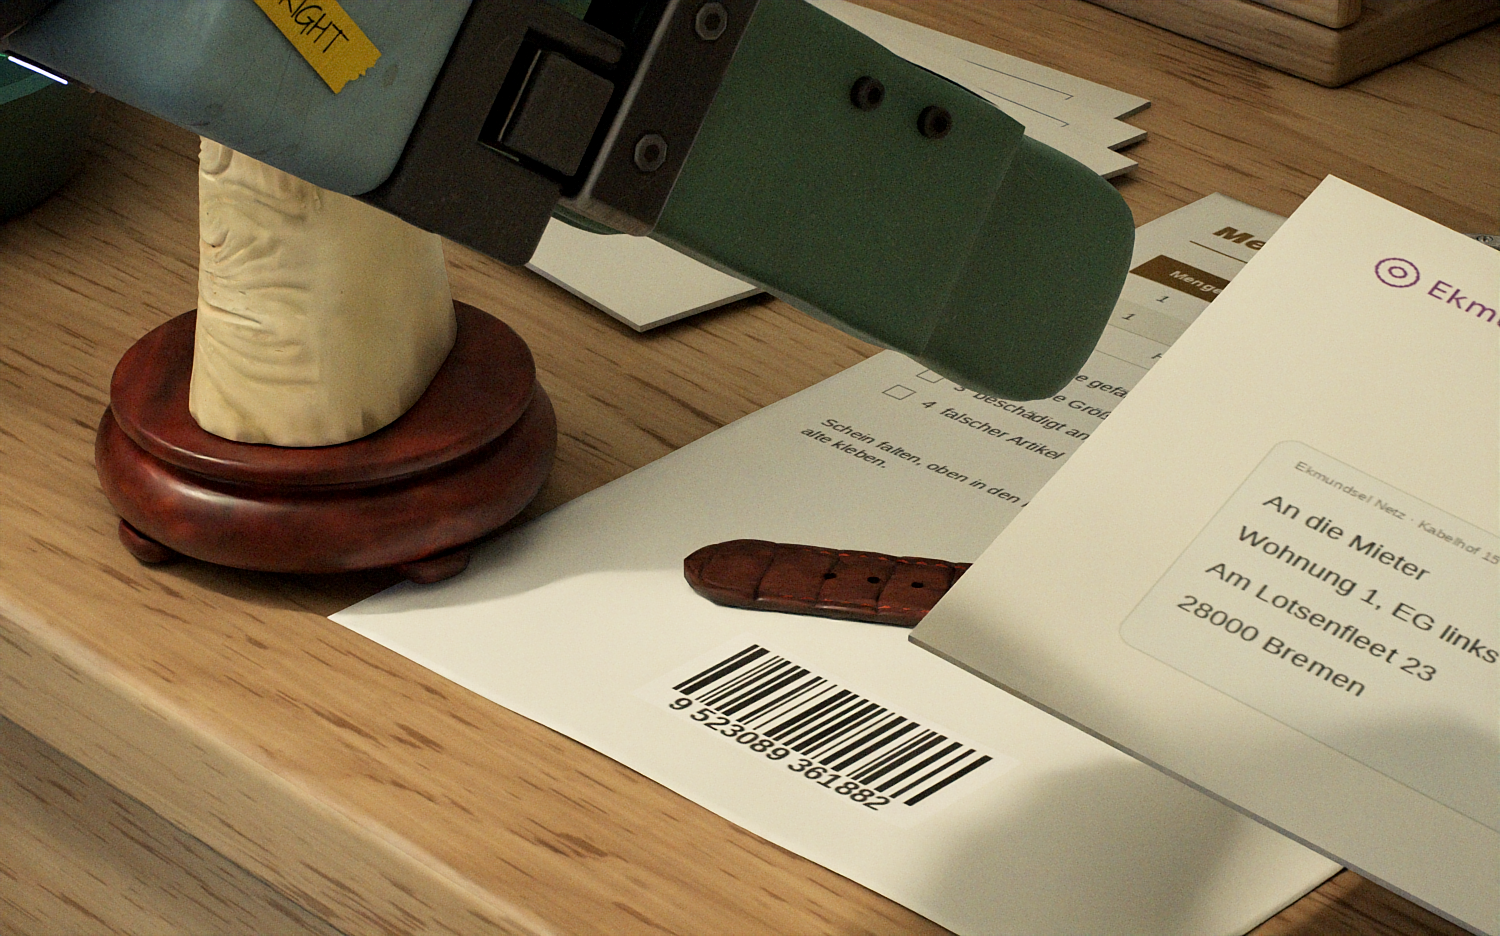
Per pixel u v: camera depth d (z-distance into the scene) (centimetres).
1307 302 57.7
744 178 45.4
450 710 60.6
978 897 56.3
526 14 43.1
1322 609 53.7
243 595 63.5
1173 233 74.8
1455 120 79.4
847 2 84.3
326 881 59.0
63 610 63.1
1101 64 81.8
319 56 41.6
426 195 43.0
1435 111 79.8
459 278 73.3
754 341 71.1
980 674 52.5
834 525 65.4
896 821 57.9
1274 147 78.3
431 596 63.4
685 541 64.9
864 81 45.9
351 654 62.0
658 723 60.1
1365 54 80.9
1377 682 52.8
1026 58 82.1
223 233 62.5
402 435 63.2
